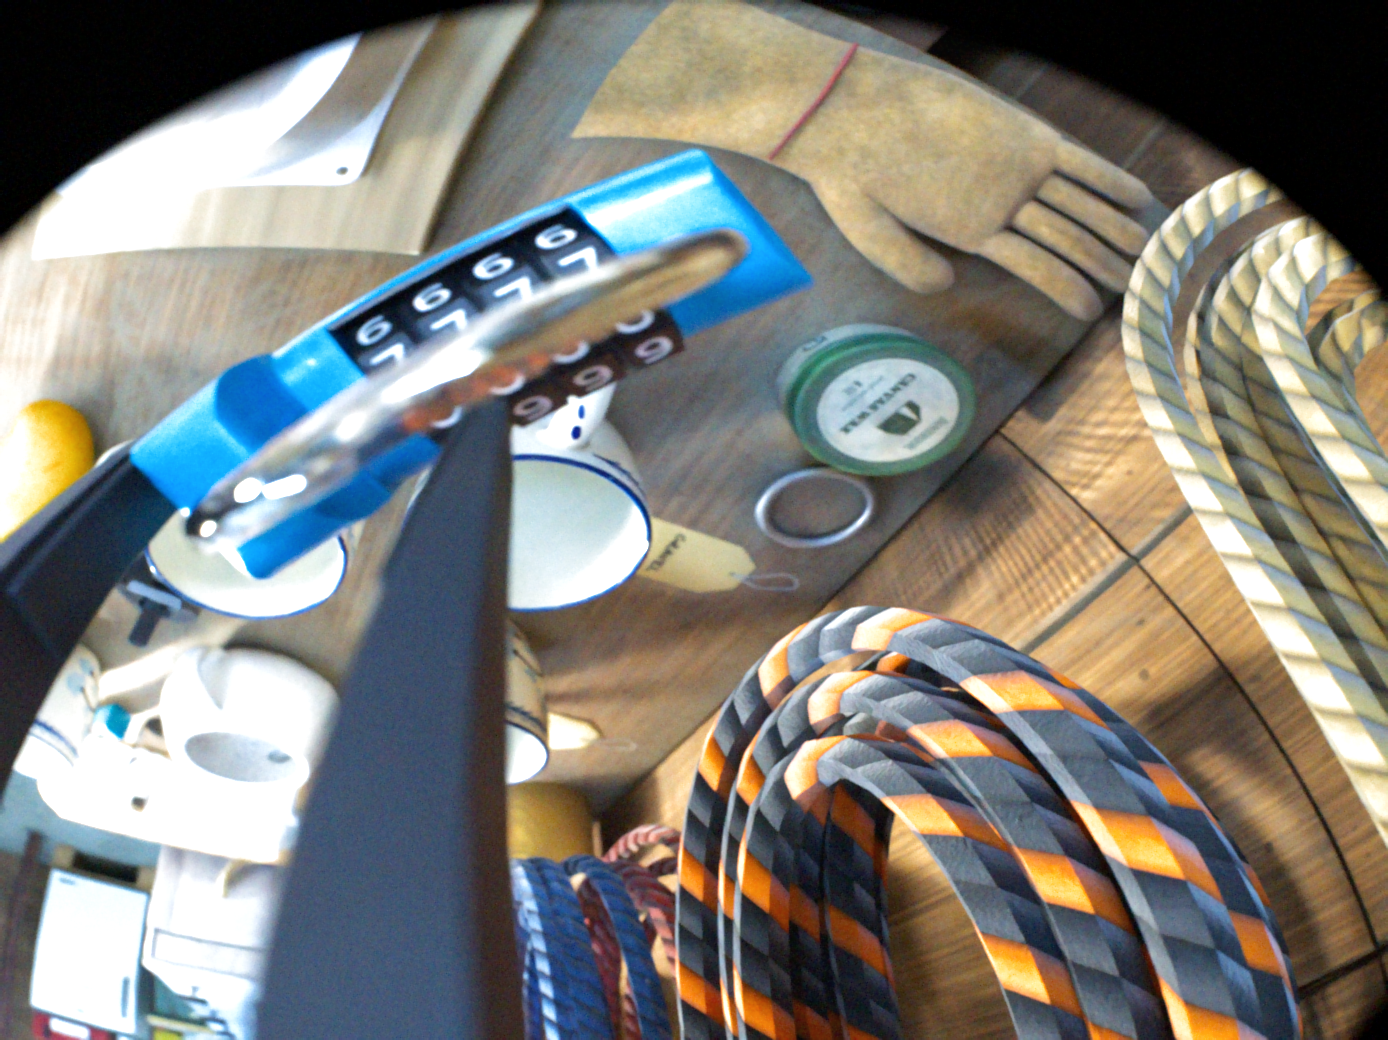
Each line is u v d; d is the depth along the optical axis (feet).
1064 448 1.053
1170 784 0.337
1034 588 1.059
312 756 1.430
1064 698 0.354
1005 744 0.400
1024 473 1.126
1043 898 0.315
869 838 0.579
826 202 0.777
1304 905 0.526
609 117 0.641
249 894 2.451
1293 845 0.573
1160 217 0.780
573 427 0.788
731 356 1.048
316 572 1.012
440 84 0.556
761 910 0.513
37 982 5.938
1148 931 0.252
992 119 0.613
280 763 1.621
